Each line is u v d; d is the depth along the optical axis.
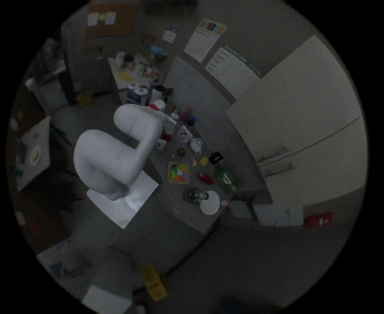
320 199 0.171
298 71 0.124
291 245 0.381
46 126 0.333
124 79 0.844
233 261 0.701
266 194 0.706
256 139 0.401
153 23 0.553
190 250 1.245
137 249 0.929
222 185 0.890
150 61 1.035
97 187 0.175
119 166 0.161
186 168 0.779
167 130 0.810
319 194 0.179
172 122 0.774
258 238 0.807
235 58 0.438
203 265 0.847
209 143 1.012
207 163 0.943
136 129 0.209
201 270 0.767
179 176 0.731
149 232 1.135
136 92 0.624
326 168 0.146
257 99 0.316
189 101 0.942
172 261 1.037
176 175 0.725
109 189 0.218
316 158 0.187
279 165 0.349
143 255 0.918
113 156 0.158
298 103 0.189
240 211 0.960
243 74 0.475
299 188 0.278
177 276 0.763
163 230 1.238
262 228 0.863
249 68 0.421
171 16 0.394
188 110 0.888
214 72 0.611
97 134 0.152
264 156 0.399
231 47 0.398
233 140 0.792
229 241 1.075
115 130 1.448
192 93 0.865
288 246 0.401
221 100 0.701
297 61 0.103
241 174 0.866
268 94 0.270
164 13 0.379
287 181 0.330
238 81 0.530
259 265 0.449
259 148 0.406
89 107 1.272
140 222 1.144
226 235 1.233
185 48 0.619
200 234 1.452
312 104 0.142
